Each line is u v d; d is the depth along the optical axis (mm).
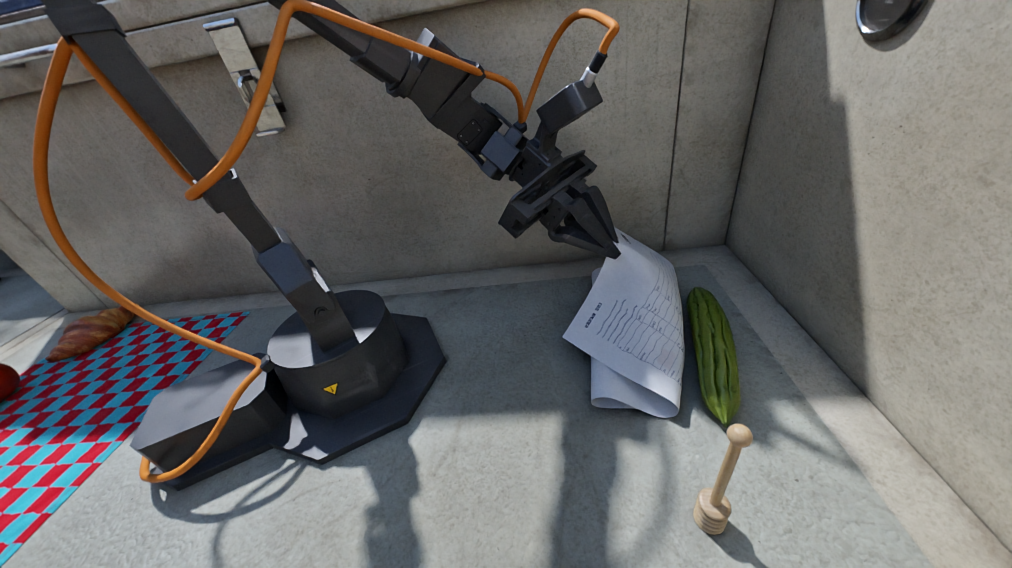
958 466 248
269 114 449
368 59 303
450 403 378
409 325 482
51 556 311
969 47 218
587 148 475
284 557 282
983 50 211
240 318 578
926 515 243
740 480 277
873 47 279
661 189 501
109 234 590
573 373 386
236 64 420
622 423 330
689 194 503
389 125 471
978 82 215
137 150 507
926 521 240
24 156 521
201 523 314
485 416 359
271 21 398
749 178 464
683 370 367
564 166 400
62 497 356
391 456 339
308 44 424
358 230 562
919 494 253
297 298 312
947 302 244
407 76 327
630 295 380
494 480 305
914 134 255
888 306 288
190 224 571
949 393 249
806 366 350
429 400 386
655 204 514
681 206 514
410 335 465
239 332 548
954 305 240
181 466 316
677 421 323
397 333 410
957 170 231
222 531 306
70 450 405
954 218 235
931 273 253
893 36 262
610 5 389
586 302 407
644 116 450
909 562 224
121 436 410
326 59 432
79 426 434
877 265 294
